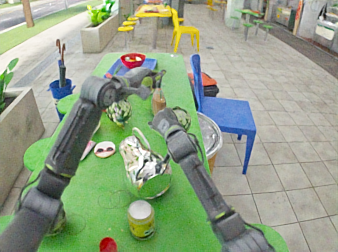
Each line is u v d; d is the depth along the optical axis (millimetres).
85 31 3842
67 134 430
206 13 9538
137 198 659
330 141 2112
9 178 1445
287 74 3666
